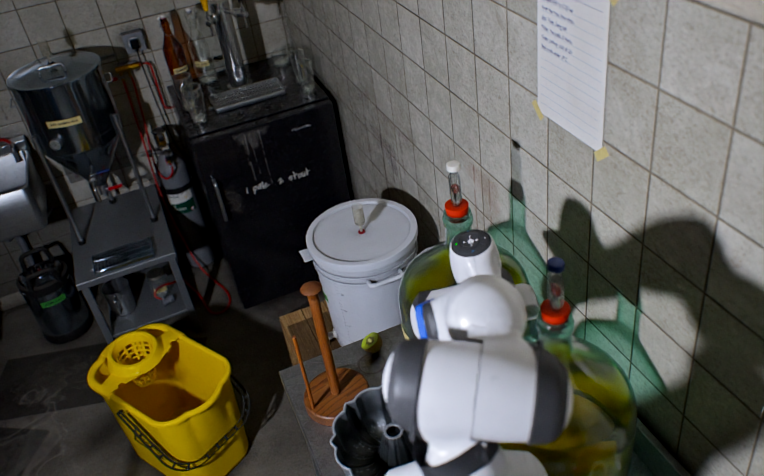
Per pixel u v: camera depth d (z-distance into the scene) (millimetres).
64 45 3042
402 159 2423
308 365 1817
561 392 805
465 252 1224
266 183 2991
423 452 940
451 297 928
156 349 2517
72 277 3265
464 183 1977
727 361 1170
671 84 1081
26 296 3133
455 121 1895
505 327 877
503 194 1764
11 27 2930
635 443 1490
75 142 2811
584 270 1512
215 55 3315
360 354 1826
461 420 812
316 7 2812
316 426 1660
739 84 959
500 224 1840
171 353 2715
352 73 2645
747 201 1014
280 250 3187
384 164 2642
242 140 2852
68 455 2769
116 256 3004
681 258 1195
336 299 2234
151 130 3372
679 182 1137
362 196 3116
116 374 2468
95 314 2993
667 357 1329
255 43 3361
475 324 879
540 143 1511
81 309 3294
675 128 1104
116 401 2388
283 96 3012
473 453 831
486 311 878
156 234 3106
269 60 3344
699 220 1122
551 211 1563
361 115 2715
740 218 1038
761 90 928
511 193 1720
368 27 2305
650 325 1347
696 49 1010
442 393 811
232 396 2502
